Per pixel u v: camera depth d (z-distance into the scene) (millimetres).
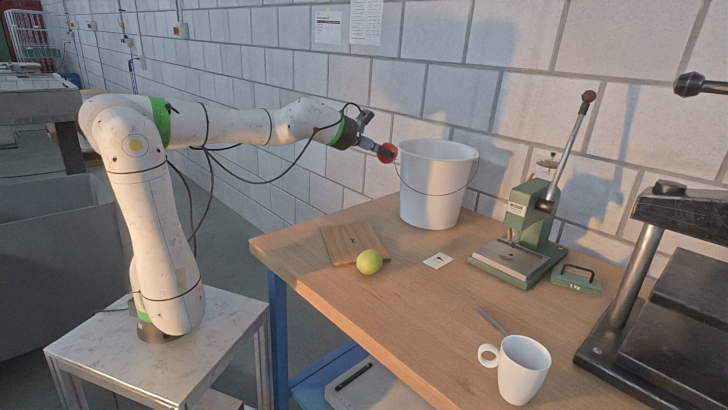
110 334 1038
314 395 1396
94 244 1671
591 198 1182
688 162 993
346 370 1511
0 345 1558
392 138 1740
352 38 1784
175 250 788
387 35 1628
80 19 6212
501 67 1304
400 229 1289
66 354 967
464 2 1343
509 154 1346
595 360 743
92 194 2029
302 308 2159
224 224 3062
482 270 1078
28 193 1843
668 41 969
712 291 680
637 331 784
